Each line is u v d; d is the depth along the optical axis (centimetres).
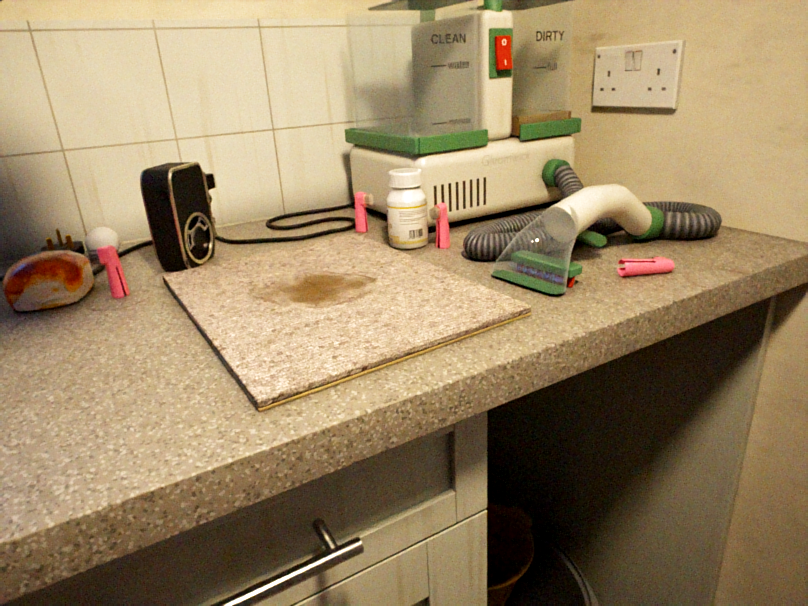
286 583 38.3
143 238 84.1
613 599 109.3
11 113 72.7
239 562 42.1
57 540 29.9
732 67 69.0
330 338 46.5
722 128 71.7
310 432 36.1
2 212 75.3
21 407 40.9
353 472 45.1
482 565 56.1
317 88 91.5
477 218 85.3
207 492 33.6
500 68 75.0
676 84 74.9
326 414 37.8
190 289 59.7
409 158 74.8
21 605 34.0
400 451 45.9
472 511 52.8
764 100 66.6
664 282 56.7
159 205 64.8
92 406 40.5
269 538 42.8
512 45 76.0
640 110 81.5
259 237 82.0
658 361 86.8
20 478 33.3
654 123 80.0
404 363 43.9
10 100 72.2
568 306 52.4
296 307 53.3
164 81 80.2
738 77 68.6
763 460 77.2
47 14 72.0
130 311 57.4
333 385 41.2
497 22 74.1
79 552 30.7
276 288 58.3
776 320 71.3
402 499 48.8
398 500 48.6
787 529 76.5
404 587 51.2
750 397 74.9
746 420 76.2
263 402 38.3
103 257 59.5
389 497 47.9
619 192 61.7
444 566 53.1
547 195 85.9
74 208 79.4
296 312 52.1
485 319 48.3
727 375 77.1
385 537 48.0
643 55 78.0
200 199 69.9
